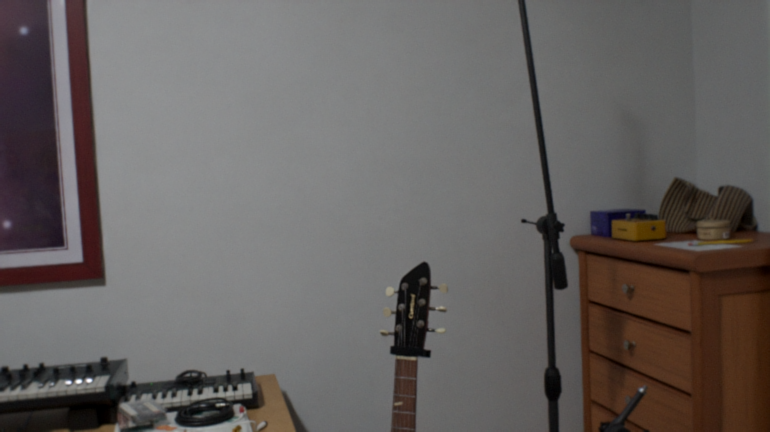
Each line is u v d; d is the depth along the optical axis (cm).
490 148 211.0
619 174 221.2
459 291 210.8
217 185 193.5
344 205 201.8
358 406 205.4
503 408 215.8
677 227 206.5
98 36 184.7
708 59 218.6
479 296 212.3
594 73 217.7
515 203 213.6
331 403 203.5
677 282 170.7
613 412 205.0
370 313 204.9
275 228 197.6
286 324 199.5
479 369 213.4
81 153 183.1
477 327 212.7
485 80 209.7
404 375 141.3
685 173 226.6
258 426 151.1
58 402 152.0
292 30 196.2
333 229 201.4
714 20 214.7
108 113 186.2
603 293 204.0
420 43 204.7
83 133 182.9
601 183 219.9
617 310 200.6
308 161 198.9
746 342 167.1
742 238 185.7
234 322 196.2
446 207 208.7
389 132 203.8
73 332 186.6
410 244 206.7
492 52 209.8
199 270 193.4
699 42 222.1
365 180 202.8
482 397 214.1
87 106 182.9
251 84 194.3
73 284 186.1
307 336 201.1
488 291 212.9
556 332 218.7
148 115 188.5
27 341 184.1
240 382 173.3
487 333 213.5
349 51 200.1
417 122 205.5
